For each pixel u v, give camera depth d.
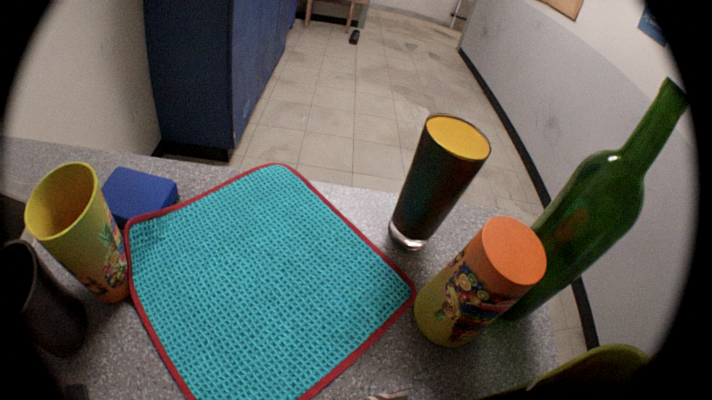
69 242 0.157
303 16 3.460
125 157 0.365
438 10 4.429
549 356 0.277
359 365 0.256
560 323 1.290
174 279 0.272
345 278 0.313
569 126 1.678
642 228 1.007
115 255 0.215
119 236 0.227
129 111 1.144
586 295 1.319
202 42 1.135
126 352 0.209
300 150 1.811
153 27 1.052
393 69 2.840
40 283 0.143
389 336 0.280
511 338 0.292
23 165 0.303
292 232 0.340
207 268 0.289
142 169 0.358
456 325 0.251
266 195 0.368
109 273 0.210
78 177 0.199
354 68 2.691
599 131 1.390
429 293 0.281
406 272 0.334
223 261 0.299
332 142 1.912
